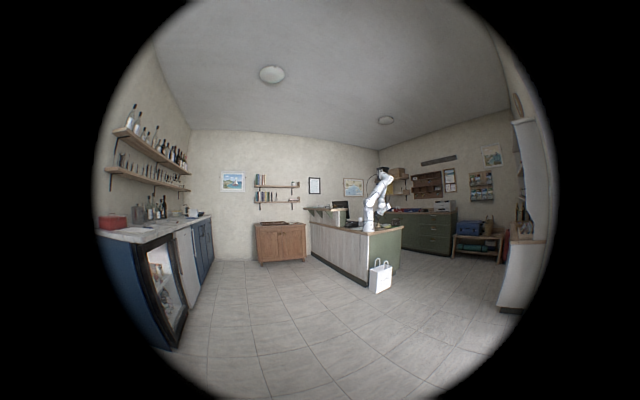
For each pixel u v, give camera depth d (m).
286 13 0.758
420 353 0.628
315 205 3.629
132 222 0.778
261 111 2.375
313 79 1.727
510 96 0.990
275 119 2.706
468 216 2.345
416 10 0.600
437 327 0.844
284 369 0.614
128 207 0.741
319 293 1.794
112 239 0.336
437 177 2.971
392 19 0.777
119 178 0.597
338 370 0.625
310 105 2.342
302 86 1.857
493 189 1.881
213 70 1.235
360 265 2.011
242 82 1.592
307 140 3.655
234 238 2.791
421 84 1.630
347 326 1.135
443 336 0.708
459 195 2.549
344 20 0.865
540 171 0.452
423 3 0.496
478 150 2.125
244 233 2.894
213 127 2.604
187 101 1.607
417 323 0.989
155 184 1.223
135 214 0.743
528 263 0.477
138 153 0.880
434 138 3.023
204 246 1.961
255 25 0.822
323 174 3.775
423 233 2.876
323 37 1.075
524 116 0.693
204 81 1.357
